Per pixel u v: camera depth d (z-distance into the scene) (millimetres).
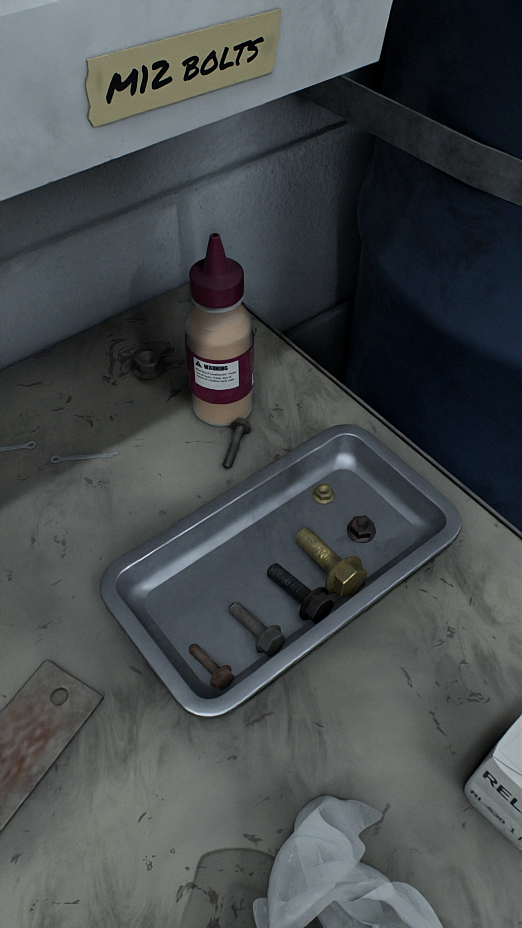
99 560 452
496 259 446
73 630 423
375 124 457
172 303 604
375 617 430
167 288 625
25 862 349
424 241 486
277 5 281
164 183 557
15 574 445
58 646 417
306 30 298
